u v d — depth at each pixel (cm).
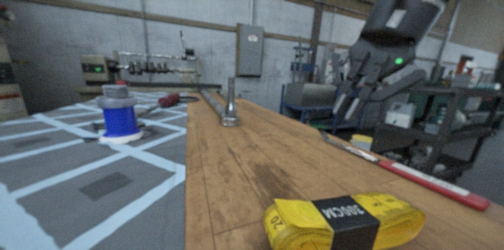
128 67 188.9
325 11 306.2
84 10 191.3
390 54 21.8
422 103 327.6
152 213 10.7
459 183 160.9
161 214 10.6
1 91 121.3
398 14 19.3
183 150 19.9
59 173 14.4
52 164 15.8
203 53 249.1
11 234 8.9
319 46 321.2
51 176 14.0
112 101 19.9
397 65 21.3
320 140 25.6
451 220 11.3
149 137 23.0
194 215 10.8
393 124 151.9
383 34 21.0
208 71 258.4
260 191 13.4
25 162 15.9
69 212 10.5
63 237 8.9
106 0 195.8
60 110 36.5
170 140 22.8
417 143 202.8
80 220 10.0
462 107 279.9
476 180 167.4
